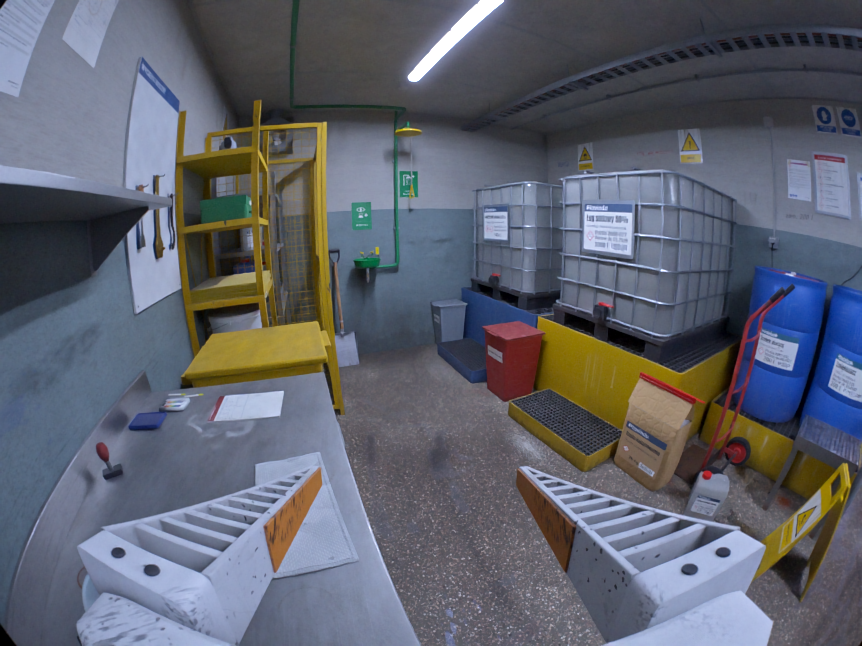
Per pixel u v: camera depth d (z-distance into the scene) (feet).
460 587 3.553
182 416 2.449
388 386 9.570
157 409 2.489
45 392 1.101
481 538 4.418
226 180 7.571
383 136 10.404
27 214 0.808
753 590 2.104
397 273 11.792
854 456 1.932
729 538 0.171
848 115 2.181
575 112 9.442
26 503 0.587
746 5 1.877
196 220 5.122
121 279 2.422
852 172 2.704
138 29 1.639
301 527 1.521
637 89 6.656
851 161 2.629
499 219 9.964
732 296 6.793
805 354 3.872
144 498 1.423
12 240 0.791
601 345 6.786
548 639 2.611
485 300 11.235
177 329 4.004
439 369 10.689
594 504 0.321
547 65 6.316
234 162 4.670
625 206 5.757
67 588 0.499
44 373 1.124
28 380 0.936
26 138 0.700
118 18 1.183
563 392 8.077
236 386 3.121
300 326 4.868
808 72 2.327
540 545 4.165
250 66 5.411
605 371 6.723
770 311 4.458
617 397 6.425
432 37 5.322
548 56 5.845
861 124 1.890
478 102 9.370
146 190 2.865
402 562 3.987
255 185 4.459
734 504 3.866
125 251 2.503
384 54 5.990
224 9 3.120
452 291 12.764
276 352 3.825
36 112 0.708
